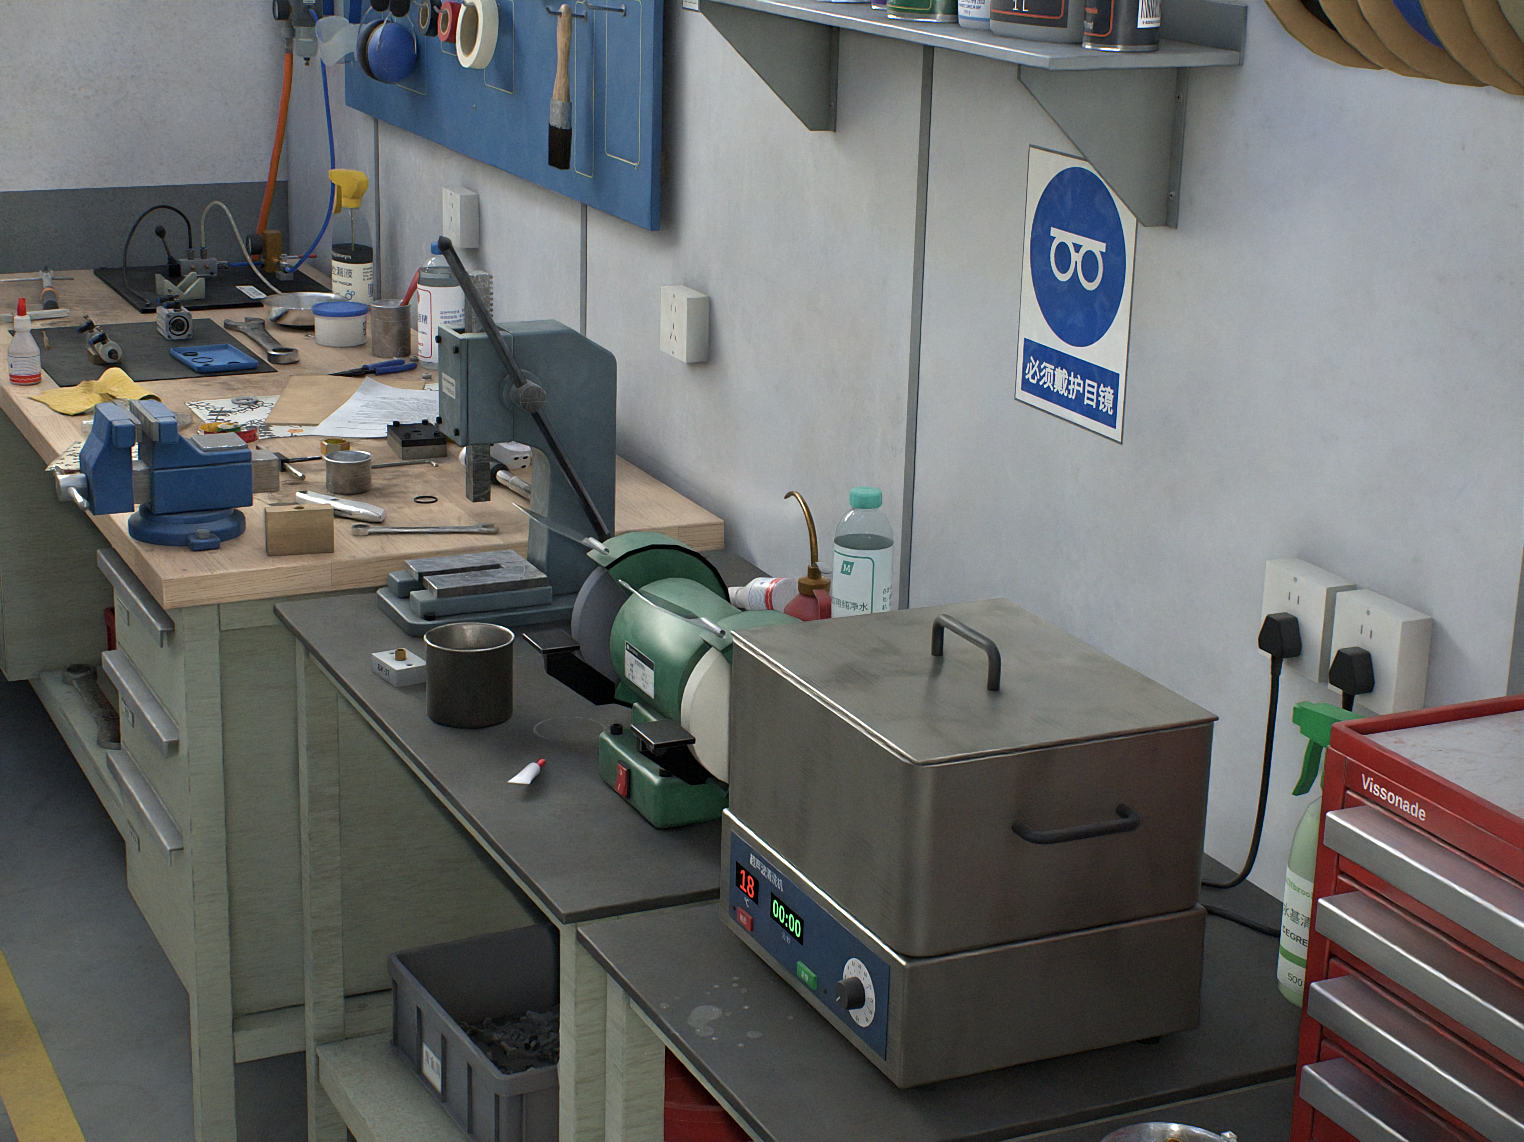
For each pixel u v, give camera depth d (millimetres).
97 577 4565
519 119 3878
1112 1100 1951
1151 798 1956
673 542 2569
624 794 2472
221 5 5052
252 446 3681
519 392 2913
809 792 2020
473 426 2941
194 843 3214
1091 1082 1977
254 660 3231
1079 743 1914
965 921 1913
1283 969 2115
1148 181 2411
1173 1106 1945
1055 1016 1974
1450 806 1680
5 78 4919
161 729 3289
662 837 2412
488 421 2948
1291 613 2268
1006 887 1920
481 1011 3210
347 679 2808
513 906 3485
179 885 3383
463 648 2736
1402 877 1677
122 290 4693
